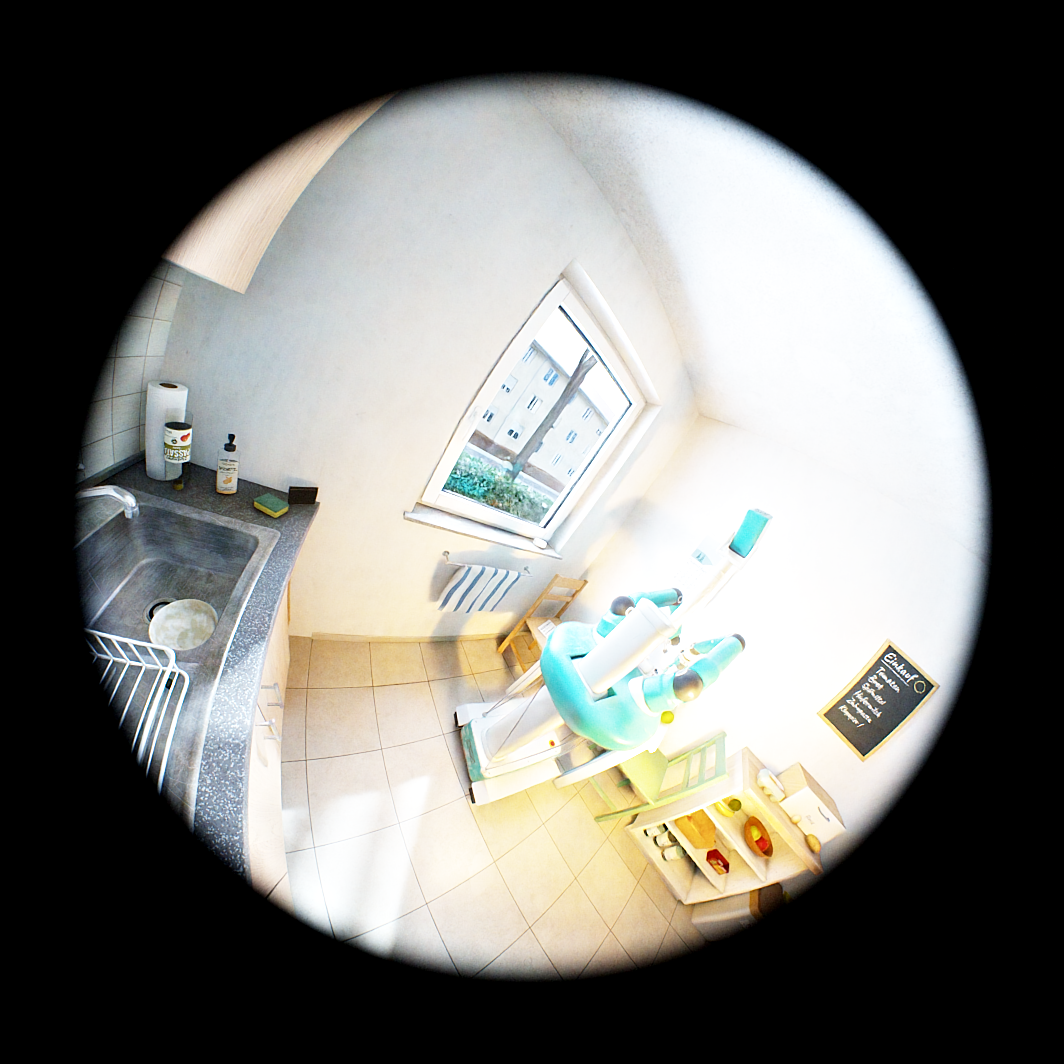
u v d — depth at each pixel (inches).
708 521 52.17
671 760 36.54
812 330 16.16
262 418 16.93
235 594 10.74
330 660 35.36
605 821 31.37
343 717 28.52
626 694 26.06
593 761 34.86
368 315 17.55
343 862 10.44
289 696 24.85
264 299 10.71
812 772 18.12
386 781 23.78
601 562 72.33
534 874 18.40
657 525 62.25
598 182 14.91
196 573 11.91
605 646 25.59
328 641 38.16
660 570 58.42
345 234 11.02
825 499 32.23
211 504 13.19
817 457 33.67
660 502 63.15
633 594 36.52
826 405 23.25
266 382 15.36
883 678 15.57
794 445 37.53
